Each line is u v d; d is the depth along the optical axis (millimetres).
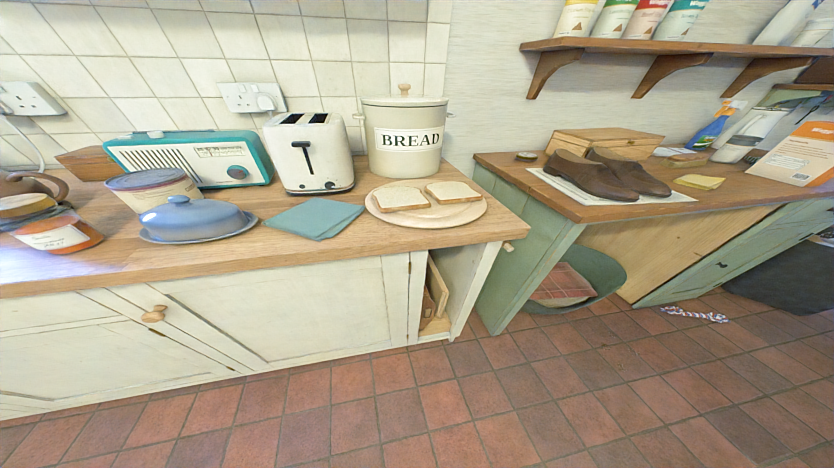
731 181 725
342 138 520
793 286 1189
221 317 579
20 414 746
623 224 1265
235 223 437
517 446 799
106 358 615
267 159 635
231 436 813
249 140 543
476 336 1133
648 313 1254
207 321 576
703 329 1178
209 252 400
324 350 859
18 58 551
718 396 931
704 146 1019
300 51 637
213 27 574
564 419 863
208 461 760
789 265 1154
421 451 786
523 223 490
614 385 960
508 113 883
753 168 776
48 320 460
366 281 586
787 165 713
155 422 843
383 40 653
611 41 616
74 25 531
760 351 1086
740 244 884
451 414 872
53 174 688
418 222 462
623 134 827
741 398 926
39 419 846
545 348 1087
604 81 864
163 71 614
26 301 415
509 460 770
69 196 571
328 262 494
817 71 947
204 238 420
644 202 588
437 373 991
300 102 723
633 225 1219
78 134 676
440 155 703
